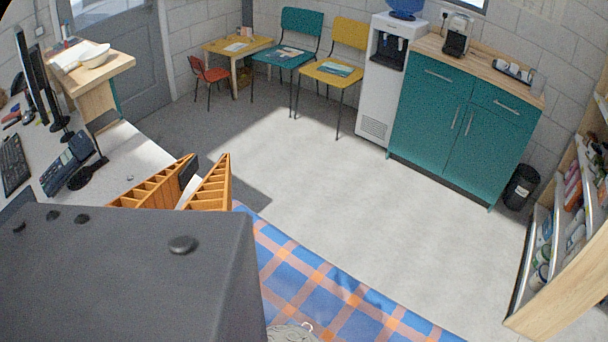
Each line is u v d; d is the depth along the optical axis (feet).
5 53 3.630
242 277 0.210
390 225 6.073
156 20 7.050
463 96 5.352
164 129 7.982
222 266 0.197
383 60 6.430
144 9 6.530
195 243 0.218
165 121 8.260
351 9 7.240
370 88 7.008
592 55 3.983
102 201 2.198
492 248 5.697
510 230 6.045
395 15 5.801
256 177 6.828
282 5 8.365
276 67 10.002
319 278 1.873
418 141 6.585
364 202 6.476
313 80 9.403
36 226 0.213
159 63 7.924
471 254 5.598
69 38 3.838
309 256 1.987
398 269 5.360
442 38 6.034
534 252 5.052
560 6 3.945
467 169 6.151
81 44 3.416
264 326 0.314
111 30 6.042
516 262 5.426
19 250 0.177
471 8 5.570
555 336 4.088
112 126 2.955
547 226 4.892
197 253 0.208
